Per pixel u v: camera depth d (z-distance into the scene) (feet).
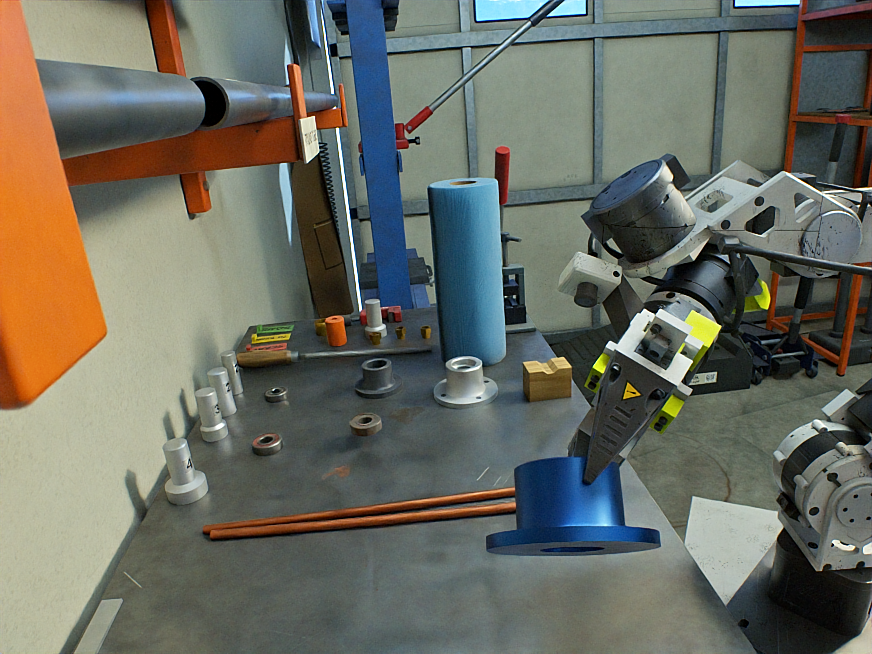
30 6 1.845
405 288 4.786
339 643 1.598
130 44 2.633
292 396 3.007
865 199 1.279
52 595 1.669
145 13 2.841
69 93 0.470
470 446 2.456
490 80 9.014
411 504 2.097
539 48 8.907
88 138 0.514
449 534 1.973
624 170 9.672
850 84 9.126
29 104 0.295
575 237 10.005
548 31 8.732
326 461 2.437
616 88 9.204
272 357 3.326
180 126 0.765
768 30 9.065
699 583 1.684
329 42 8.540
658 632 1.544
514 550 1.208
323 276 7.490
